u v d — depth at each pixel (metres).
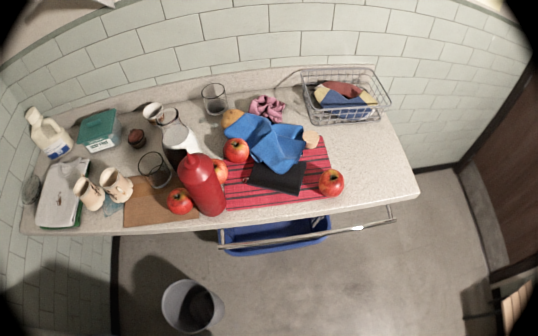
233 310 1.334
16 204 0.675
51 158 0.793
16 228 0.652
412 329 1.185
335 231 0.692
